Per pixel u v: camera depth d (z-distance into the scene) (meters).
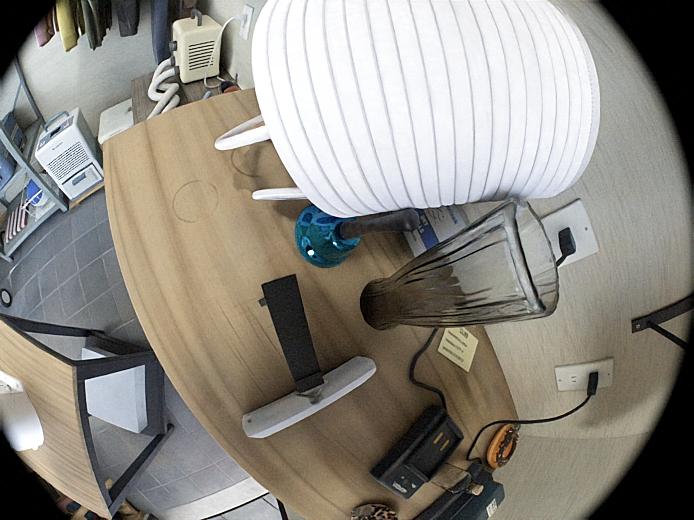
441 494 0.202
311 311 0.250
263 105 0.101
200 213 0.241
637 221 0.073
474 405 0.279
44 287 0.557
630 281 0.092
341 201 0.153
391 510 0.159
